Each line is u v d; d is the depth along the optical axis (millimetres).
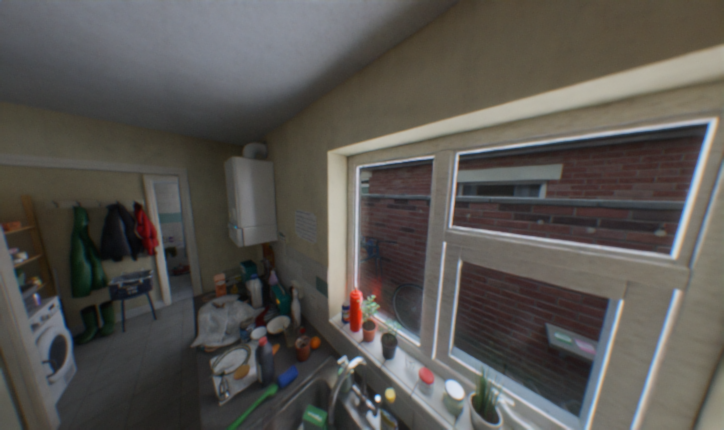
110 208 2097
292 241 1315
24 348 1104
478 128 548
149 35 548
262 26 515
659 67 277
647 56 274
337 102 807
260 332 1070
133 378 1601
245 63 666
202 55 628
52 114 1093
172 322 2292
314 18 489
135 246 2235
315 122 950
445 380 706
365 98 687
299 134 1088
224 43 576
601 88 334
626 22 284
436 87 498
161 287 2549
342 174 983
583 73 318
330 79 755
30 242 1806
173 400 1441
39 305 1401
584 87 332
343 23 503
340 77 741
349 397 767
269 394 749
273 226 1488
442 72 484
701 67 275
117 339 2013
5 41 574
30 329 1155
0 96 924
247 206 1324
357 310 919
